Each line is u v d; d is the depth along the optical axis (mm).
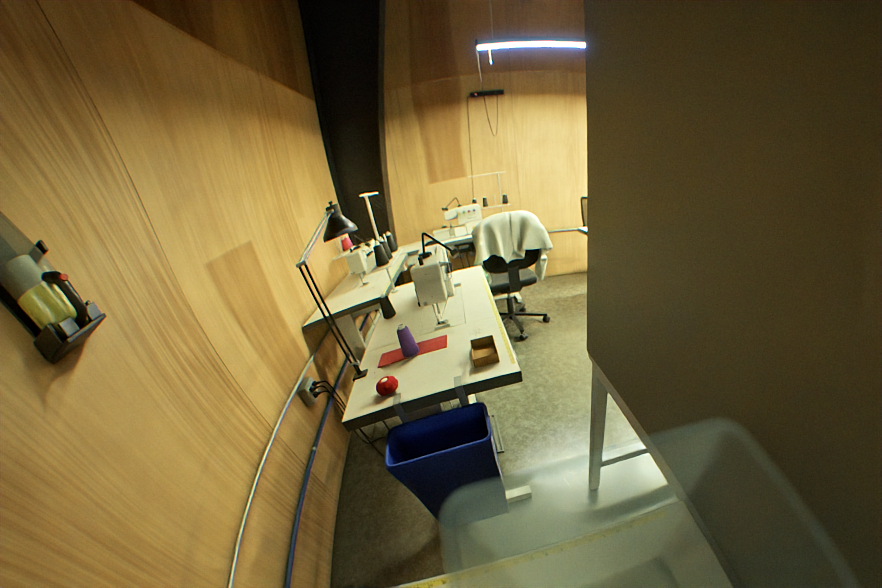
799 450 295
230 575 581
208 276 538
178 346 452
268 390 980
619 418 1768
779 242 225
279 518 930
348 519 1370
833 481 257
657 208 374
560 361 2152
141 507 301
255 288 852
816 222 177
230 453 714
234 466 727
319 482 1295
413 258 2150
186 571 416
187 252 395
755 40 83
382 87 1086
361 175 1653
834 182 137
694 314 401
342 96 968
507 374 804
